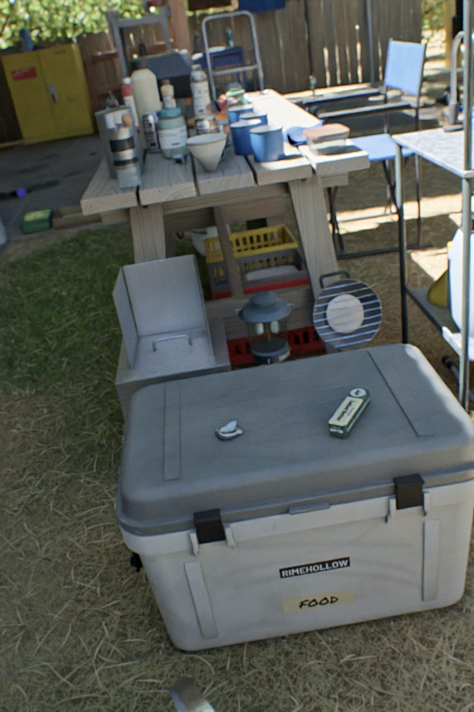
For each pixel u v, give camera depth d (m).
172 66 2.680
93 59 8.281
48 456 1.968
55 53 7.854
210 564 1.154
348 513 1.103
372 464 1.081
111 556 1.552
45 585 1.499
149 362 1.749
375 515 1.110
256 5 8.016
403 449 1.084
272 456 1.115
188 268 1.824
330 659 1.220
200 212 3.188
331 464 1.080
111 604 1.418
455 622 1.251
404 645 1.223
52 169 6.513
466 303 1.551
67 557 1.571
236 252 3.150
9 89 8.491
